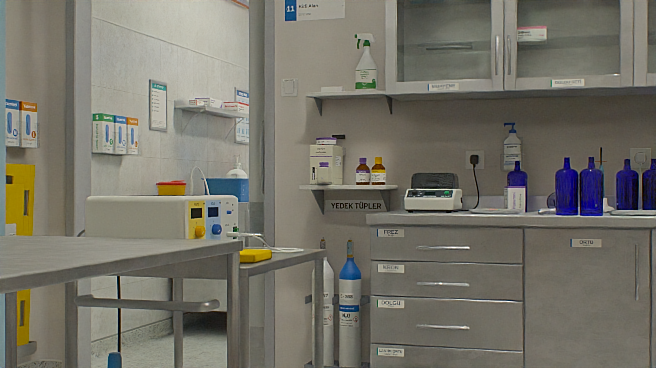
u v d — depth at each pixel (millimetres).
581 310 3253
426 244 3426
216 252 1622
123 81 5459
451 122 3981
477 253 3367
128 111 5517
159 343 5643
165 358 5150
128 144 5333
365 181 3971
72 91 4558
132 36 5564
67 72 4567
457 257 3390
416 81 3700
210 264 1763
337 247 4141
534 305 3304
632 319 3201
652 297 3180
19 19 4478
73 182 4556
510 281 3330
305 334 4188
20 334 4437
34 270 1108
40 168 4609
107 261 1263
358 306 3985
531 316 3307
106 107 5270
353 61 4118
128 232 1960
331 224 4150
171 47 6072
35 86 4595
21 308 4495
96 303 1859
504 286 3337
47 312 4612
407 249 3448
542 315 3295
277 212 4230
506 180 3908
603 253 3230
